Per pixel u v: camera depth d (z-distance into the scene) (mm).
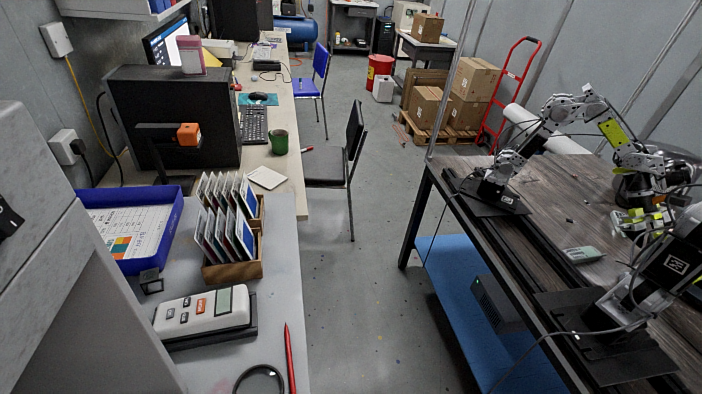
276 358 565
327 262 1879
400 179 2661
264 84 2071
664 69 1764
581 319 771
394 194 2484
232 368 545
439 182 1326
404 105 3725
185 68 1047
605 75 2085
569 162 1545
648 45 1835
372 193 2467
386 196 2454
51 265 226
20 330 198
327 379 1367
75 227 254
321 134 3176
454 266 1644
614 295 744
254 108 1711
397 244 2052
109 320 344
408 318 1636
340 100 3951
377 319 1615
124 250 712
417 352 1498
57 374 390
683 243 568
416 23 3620
